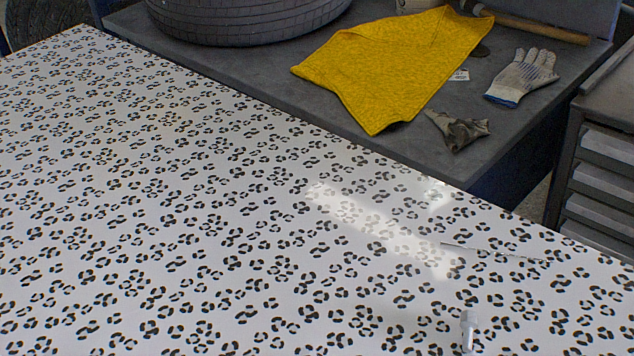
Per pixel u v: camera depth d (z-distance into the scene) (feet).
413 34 5.032
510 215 3.031
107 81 4.327
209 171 3.462
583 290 2.650
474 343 2.483
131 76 4.359
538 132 4.858
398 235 2.977
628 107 3.621
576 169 3.809
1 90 4.329
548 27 4.894
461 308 2.620
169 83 4.247
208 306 2.720
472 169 3.719
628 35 6.616
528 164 4.979
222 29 4.917
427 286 2.724
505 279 2.725
